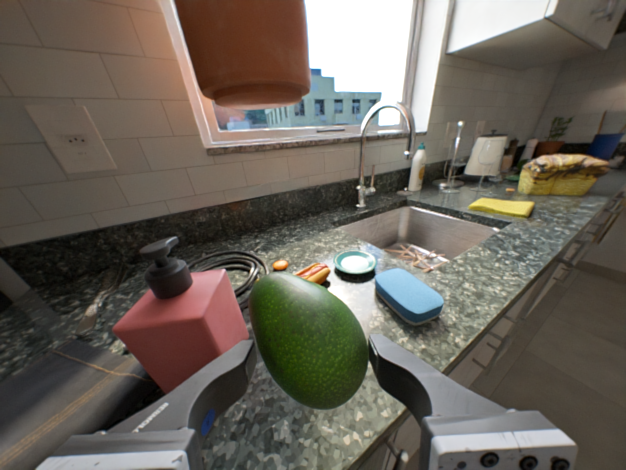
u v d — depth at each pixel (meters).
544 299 1.452
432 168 1.087
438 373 0.098
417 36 0.866
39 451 0.180
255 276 0.411
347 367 0.107
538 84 1.401
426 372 0.099
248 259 0.485
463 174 1.121
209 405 0.097
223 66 0.307
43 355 0.285
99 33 0.379
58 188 0.424
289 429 0.198
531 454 0.059
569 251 1.028
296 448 0.185
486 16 0.712
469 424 0.065
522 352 1.125
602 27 0.830
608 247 1.550
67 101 0.389
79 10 0.359
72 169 0.419
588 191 0.784
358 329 0.125
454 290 0.352
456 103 1.009
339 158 0.766
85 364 0.270
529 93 1.380
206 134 0.607
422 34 0.860
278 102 0.426
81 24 0.365
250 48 0.297
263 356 0.119
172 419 0.079
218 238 0.622
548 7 0.601
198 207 0.576
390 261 0.446
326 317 0.115
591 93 1.411
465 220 0.685
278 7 0.292
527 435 0.061
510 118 1.371
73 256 0.466
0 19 0.325
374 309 0.326
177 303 0.184
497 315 0.302
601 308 1.350
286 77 0.333
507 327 0.793
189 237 0.581
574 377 0.999
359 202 0.794
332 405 0.109
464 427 0.064
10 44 0.337
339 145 0.744
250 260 0.481
